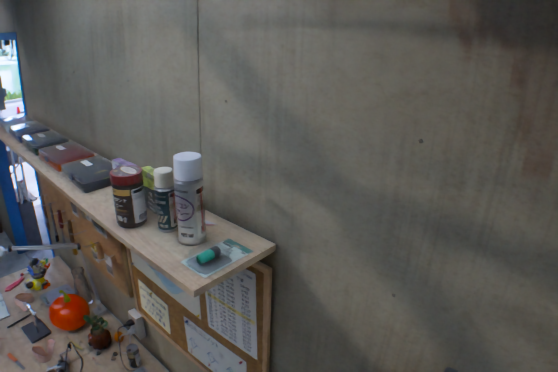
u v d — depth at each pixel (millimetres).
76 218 1765
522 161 500
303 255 836
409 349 705
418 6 546
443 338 649
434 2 528
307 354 911
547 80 454
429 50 553
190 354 1322
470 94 529
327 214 764
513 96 489
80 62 1377
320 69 693
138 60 1091
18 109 6842
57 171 1256
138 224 925
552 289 505
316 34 679
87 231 1696
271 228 883
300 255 842
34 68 1791
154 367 1542
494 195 538
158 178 866
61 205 1893
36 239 3633
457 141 559
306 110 737
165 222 901
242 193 920
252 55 793
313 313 860
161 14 967
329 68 680
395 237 673
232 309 1051
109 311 1845
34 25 1668
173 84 1001
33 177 5374
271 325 976
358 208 712
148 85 1085
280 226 862
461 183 570
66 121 1616
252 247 863
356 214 718
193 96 956
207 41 874
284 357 976
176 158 804
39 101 1840
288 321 927
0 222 3828
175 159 803
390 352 738
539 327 528
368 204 695
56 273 2112
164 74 1018
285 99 764
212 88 901
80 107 1468
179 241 871
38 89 1811
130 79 1146
